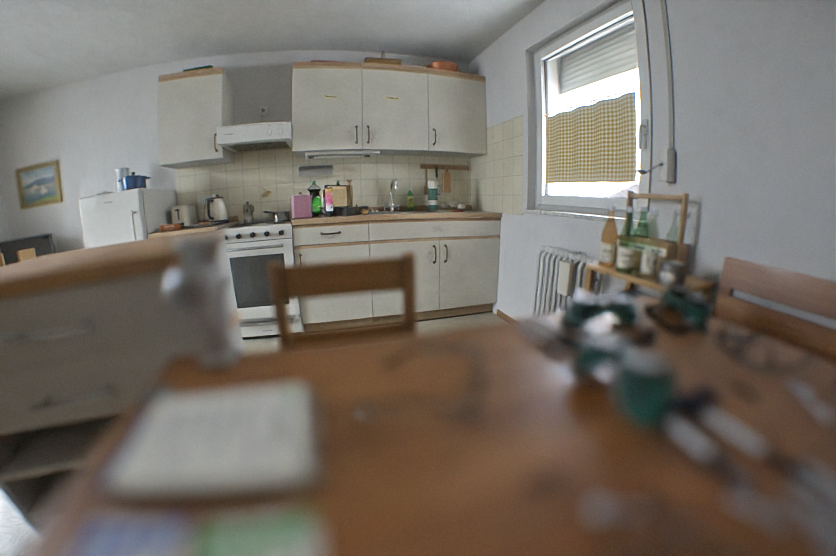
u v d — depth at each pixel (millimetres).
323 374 438
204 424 277
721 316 837
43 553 112
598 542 172
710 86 766
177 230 1833
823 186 489
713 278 900
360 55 2317
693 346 456
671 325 519
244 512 204
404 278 811
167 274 522
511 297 2424
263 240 1999
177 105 1749
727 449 224
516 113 2043
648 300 722
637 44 1045
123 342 489
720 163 809
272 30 1773
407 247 2306
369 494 238
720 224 850
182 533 169
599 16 1206
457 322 2532
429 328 2424
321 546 184
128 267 466
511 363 462
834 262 484
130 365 503
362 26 1886
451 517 214
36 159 1622
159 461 215
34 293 367
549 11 1466
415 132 2332
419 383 418
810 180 522
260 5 1442
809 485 142
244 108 2175
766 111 603
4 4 641
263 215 2465
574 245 1685
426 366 463
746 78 632
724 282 821
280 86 2211
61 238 1884
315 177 2511
